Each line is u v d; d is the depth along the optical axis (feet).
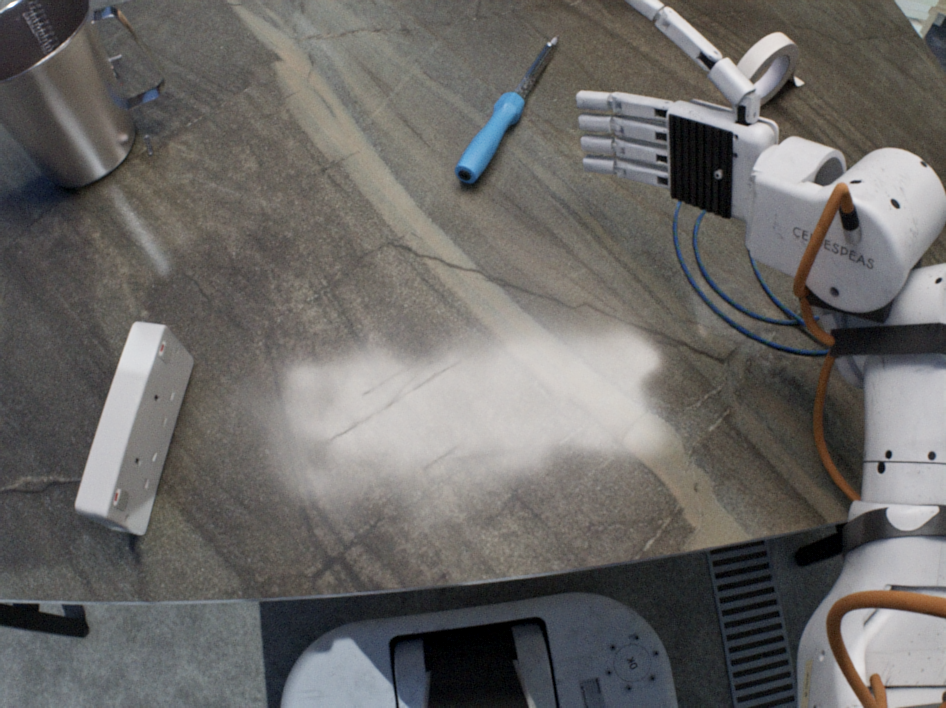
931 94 2.300
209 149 2.189
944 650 1.114
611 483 1.677
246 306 1.919
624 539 1.615
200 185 2.121
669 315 1.878
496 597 3.976
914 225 1.182
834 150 1.355
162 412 1.680
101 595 1.563
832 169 1.451
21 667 3.736
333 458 1.721
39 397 1.806
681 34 1.469
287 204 2.074
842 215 1.145
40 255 2.027
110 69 1.951
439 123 2.204
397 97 2.263
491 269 1.953
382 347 1.853
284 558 1.611
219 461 1.720
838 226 1.220
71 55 1.709
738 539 1.602
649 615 3.896
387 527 1.642
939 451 1.186
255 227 2.039
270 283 1.950
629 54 2.348
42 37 1.944
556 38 2.350
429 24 2.435
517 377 1.807
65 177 2.055
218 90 2.317
